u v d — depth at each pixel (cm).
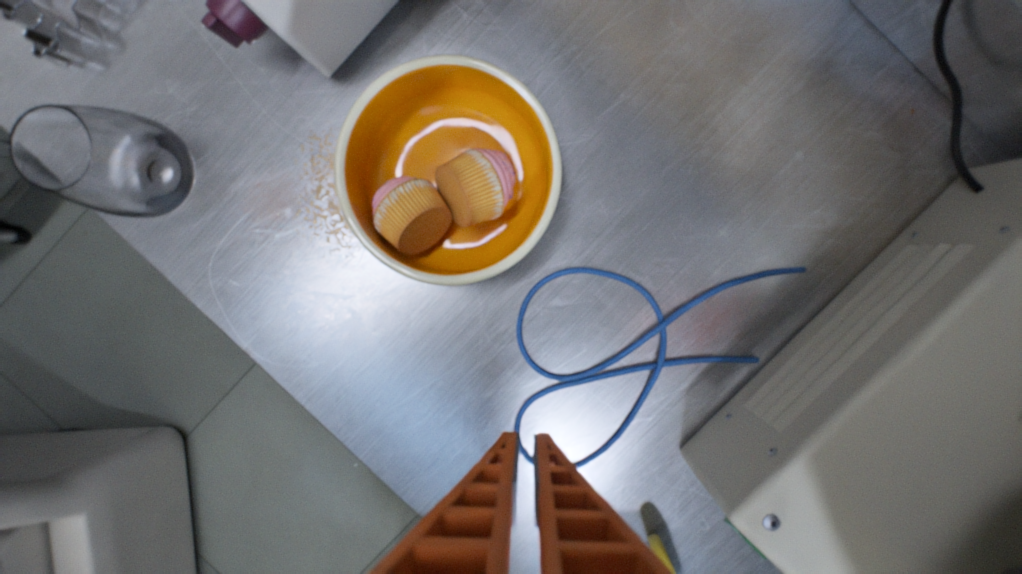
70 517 103.6
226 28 40.3
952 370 33.9
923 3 40.1
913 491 34.5
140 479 119.2
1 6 45.5
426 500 48.8
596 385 47.7
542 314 47.4
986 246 35.6
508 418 48.1
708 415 47.6
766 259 46.6
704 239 46.6
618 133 46.2
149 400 139.8
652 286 47.0
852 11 45.1
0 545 97.1
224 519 141.4
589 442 48.0
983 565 34.7
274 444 139.7
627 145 46.3
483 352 47.8
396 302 47.7
